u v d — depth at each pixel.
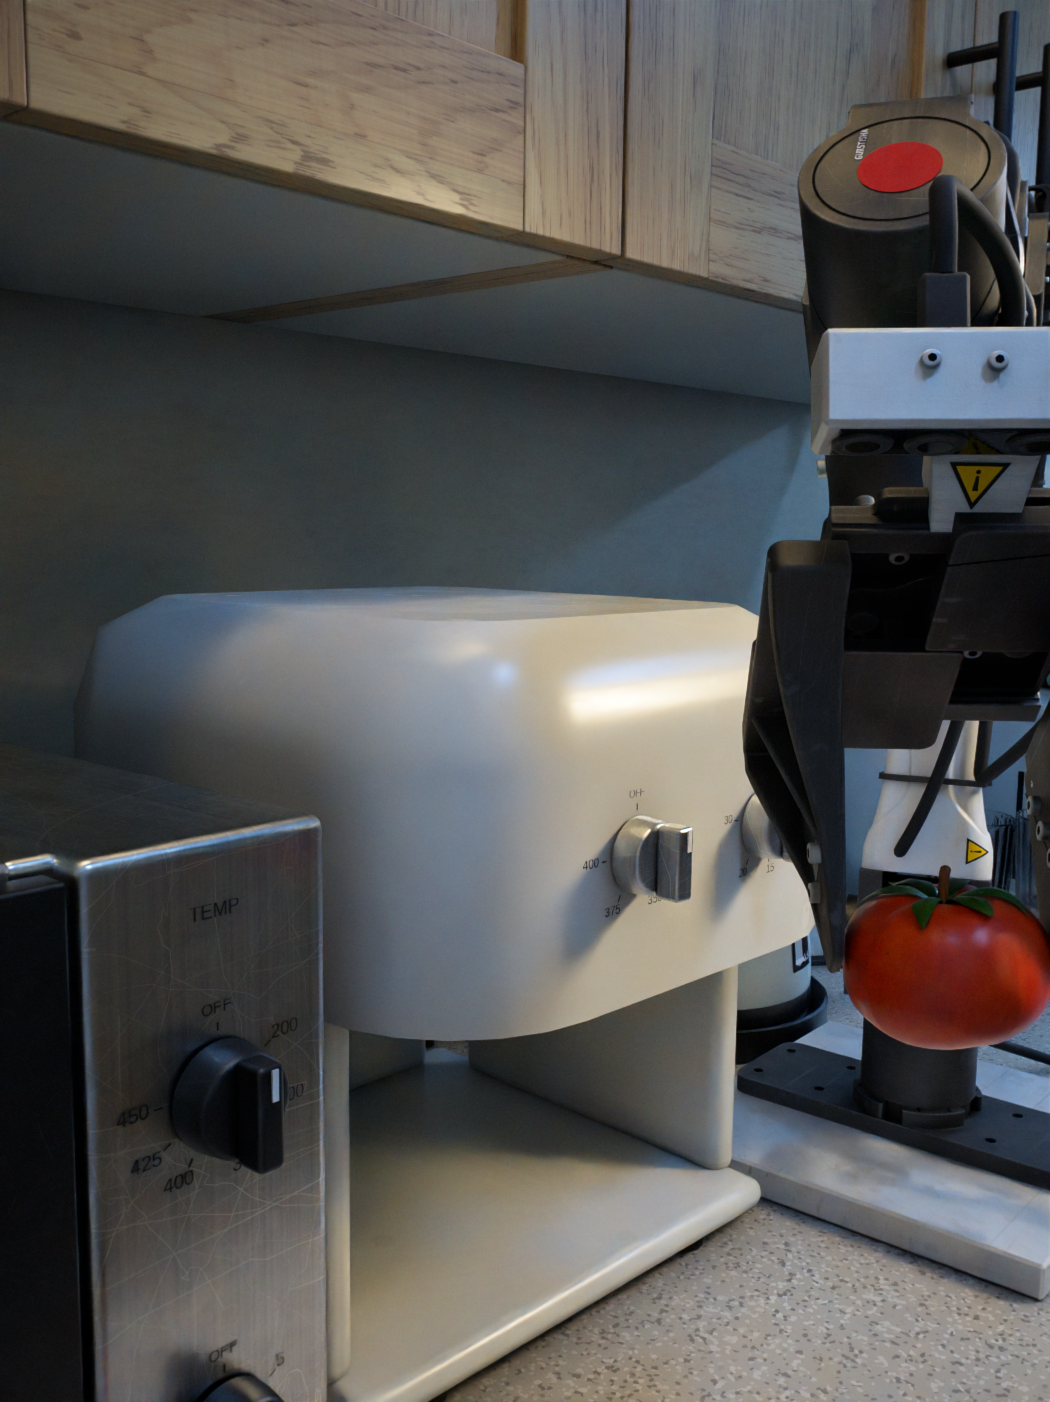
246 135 0.479
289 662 0.497
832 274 0.387
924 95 0.849
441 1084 0.788
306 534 0.924
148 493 0.829
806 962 0.925
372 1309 0.562
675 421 1.227
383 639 0.484
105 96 0.437
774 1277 0.633
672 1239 0.628
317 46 0.498
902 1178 0.693
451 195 0.556
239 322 0.866
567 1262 0.600
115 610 0.820
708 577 1.292
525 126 0.584
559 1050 0.755
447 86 0.548
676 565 1.251
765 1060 0.819
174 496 0.843
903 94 0.845
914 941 0.366
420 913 0.462
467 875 0.460
